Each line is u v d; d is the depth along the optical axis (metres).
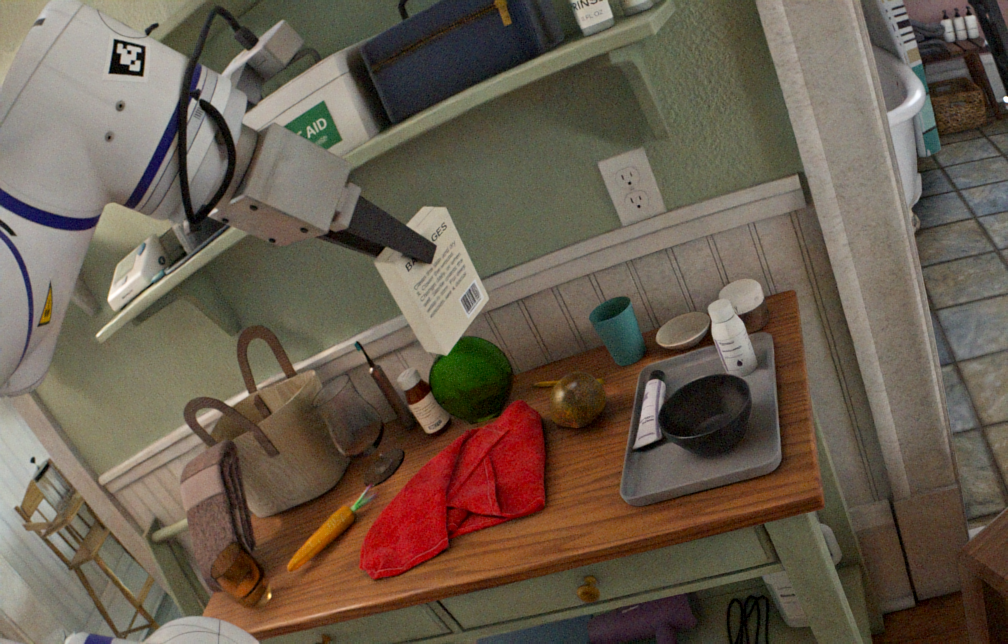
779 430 0.865
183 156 0.279
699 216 1.031
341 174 0.399
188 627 0.475
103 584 2.169
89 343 0.957
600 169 0.972
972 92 3.511
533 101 0.892
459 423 1.095
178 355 1.031
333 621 0.858
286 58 0.328
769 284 1.137
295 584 0.914
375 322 1.079
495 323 1.119
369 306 1.057
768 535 0.868
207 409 1.123
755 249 1.094
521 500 0.888
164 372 1.047
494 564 0.833
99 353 0.978
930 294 2.530
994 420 2.005
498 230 1.014
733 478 0.822
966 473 1.891
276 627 0.860
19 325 0.207
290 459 1.006
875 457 1.395
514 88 0.673
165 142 0.268
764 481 0.822
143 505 1.250
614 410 0.998
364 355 1.104
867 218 1.063
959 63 3.765
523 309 1.110
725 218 1.044
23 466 1.783
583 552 0.813
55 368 0.966
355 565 0.906
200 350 1.037
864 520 1.479
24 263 0.209
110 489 1.189
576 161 0.963
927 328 1.219
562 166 0.965
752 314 1.031
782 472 0.826
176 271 0.713
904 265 1.117
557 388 0.938
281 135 0.347
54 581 1.879
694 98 0.926
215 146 0.301
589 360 1.118
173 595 1.292
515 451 0.951
